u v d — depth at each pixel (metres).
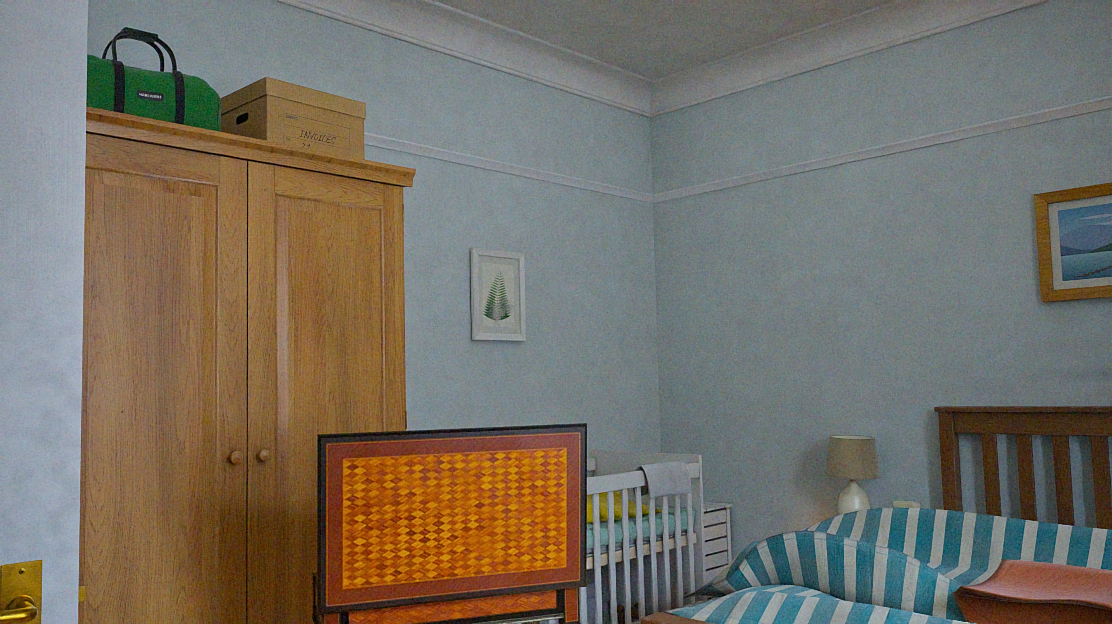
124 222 2.392
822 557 2.558
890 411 3.988
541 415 4.267
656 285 4.968
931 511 2.848
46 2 1.068
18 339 1.022
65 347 1.055
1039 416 3.486
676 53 4.464
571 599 2.327
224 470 2.539
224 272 2.581
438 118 3.944
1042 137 3.583
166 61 3.093
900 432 3.953
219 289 2.567
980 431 3.641
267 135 2.833
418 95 3.873
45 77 1.061
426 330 3.813
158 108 2.637
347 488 2.111
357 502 2.119
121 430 2.349
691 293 4.794
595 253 4.630
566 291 4.453
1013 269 3.643
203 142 2.551
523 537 2.257
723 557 4.451
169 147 2.493
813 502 4.240
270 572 2.616
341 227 2.874
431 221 3.875
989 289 3.707
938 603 2.291
